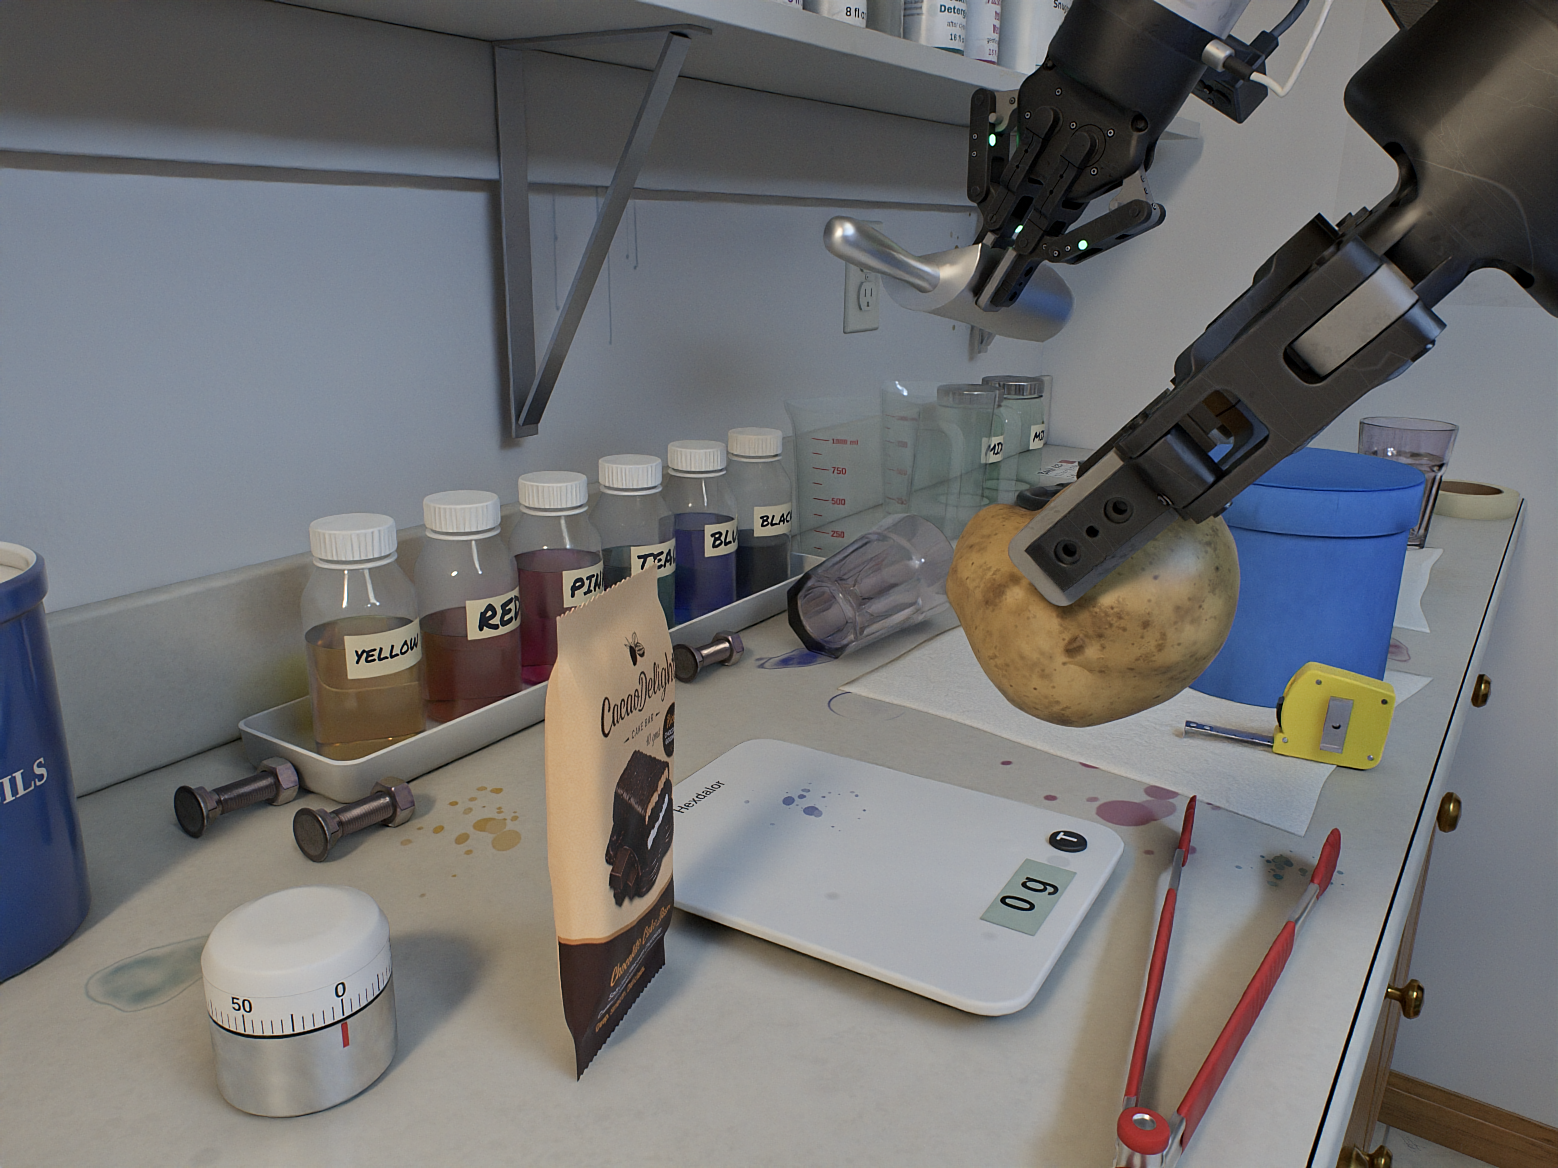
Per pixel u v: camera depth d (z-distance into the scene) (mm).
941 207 1389
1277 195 1516
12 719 475
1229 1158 406
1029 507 1326
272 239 698
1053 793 665
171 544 679
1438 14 250
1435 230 245
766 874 542
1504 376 1428
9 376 595
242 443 704
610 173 893
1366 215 286
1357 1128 1116
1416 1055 1673
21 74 559
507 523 865
